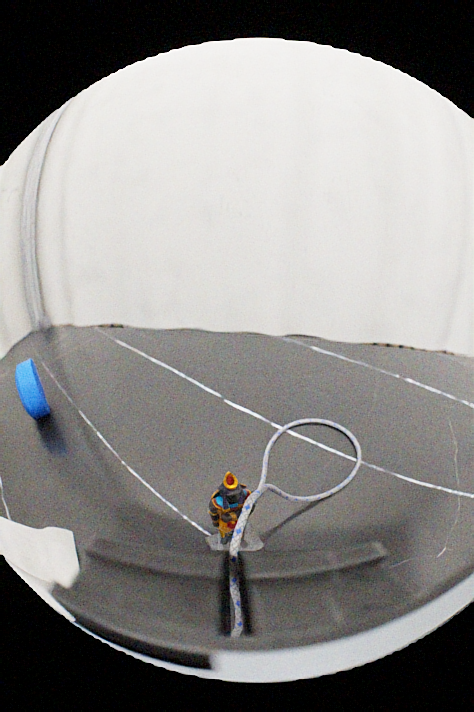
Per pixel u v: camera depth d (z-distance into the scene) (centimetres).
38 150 22.5
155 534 16.9
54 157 28.2
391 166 31.0
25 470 18.1
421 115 22.2
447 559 12.9
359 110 25.0
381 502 20.3
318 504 20.7
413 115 23.0
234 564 9.6
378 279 41.8
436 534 15.9
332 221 37.8
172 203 37.4
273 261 41.7
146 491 20.5
